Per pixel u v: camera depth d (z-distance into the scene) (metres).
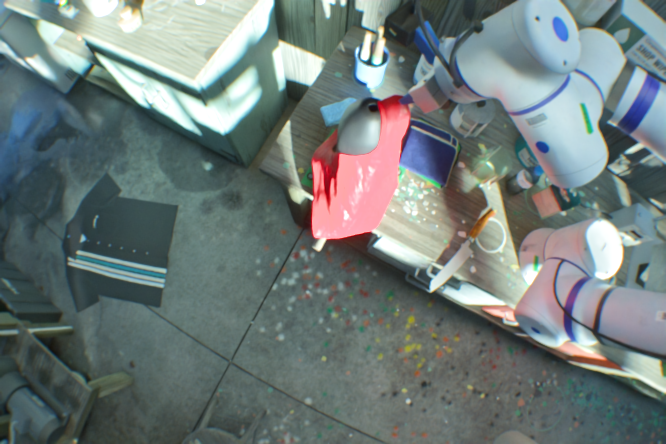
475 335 1.795
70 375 1.273
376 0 1.054
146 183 1.943
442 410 1.706
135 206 1.908
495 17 0.354
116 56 1.220
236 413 1.687
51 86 2.096
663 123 0.359
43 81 2.107
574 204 0.879
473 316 1.817
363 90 1.131
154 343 1.753
